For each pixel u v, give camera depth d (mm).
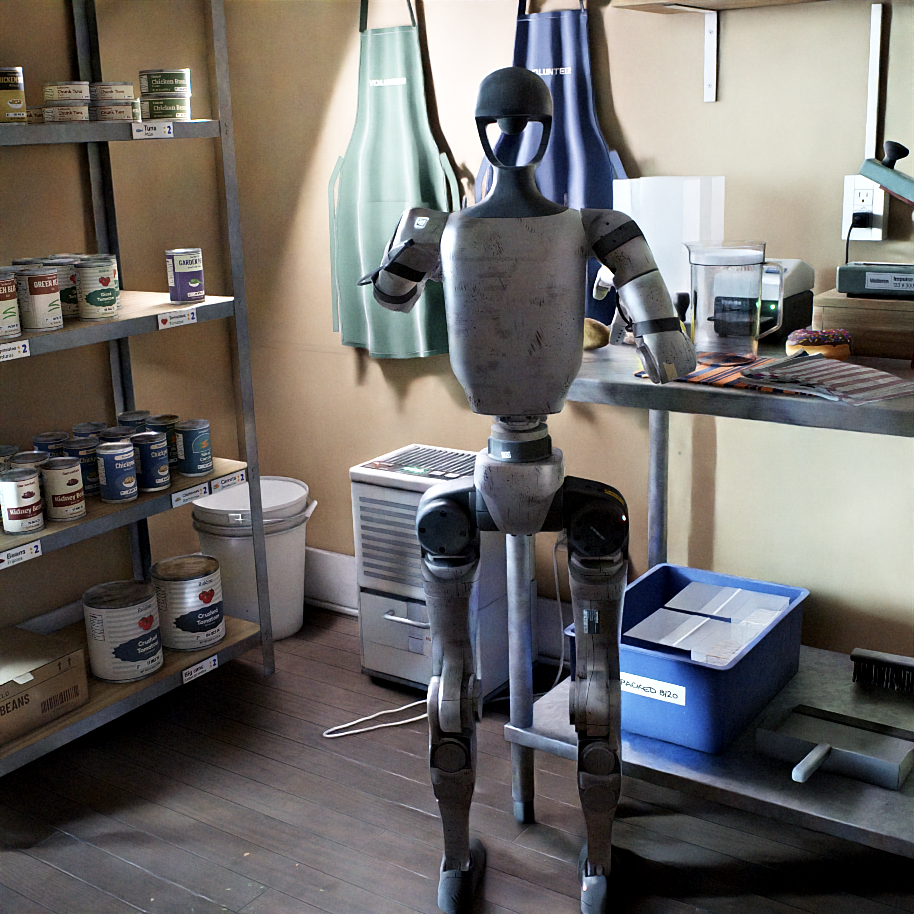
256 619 3039
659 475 2523
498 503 1787
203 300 2616
